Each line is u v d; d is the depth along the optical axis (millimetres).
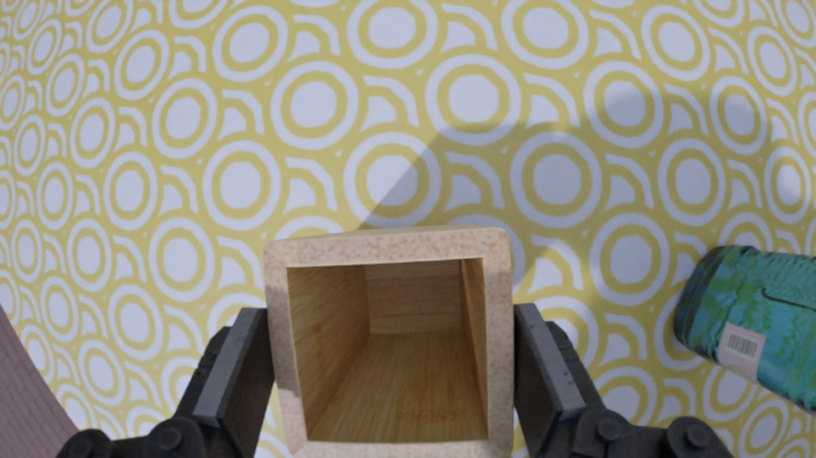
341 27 208
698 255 193
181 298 214
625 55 197
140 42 219
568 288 199
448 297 196
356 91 207
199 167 214
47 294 224
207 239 213
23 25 231
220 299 212
